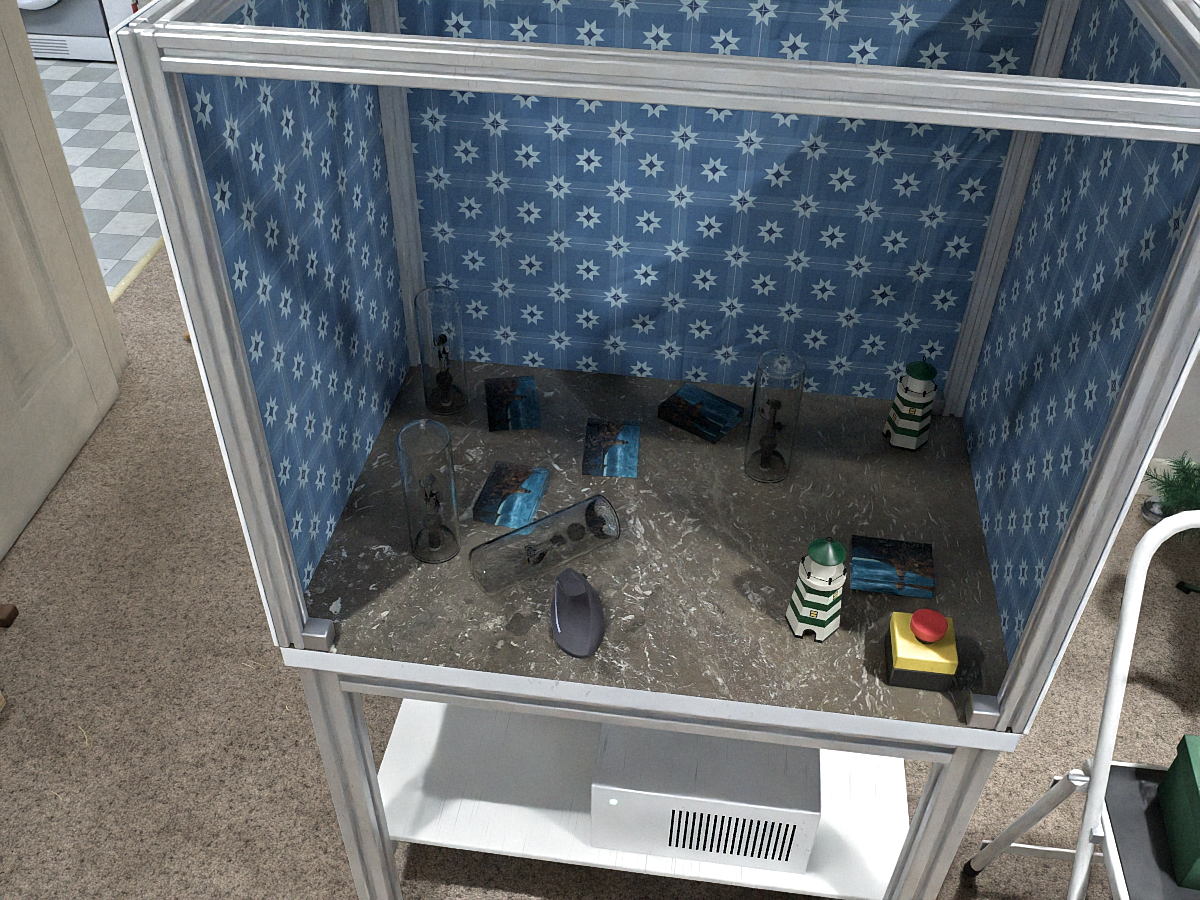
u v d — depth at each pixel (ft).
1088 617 7.548
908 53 4.352
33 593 7.547
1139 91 2.485
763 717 4.038
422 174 4.985
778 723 4.050
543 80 2.609
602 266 5.170
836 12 4.288
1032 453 4.120
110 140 13.264
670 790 4.955
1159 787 4.700
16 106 7.527
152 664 7.091
